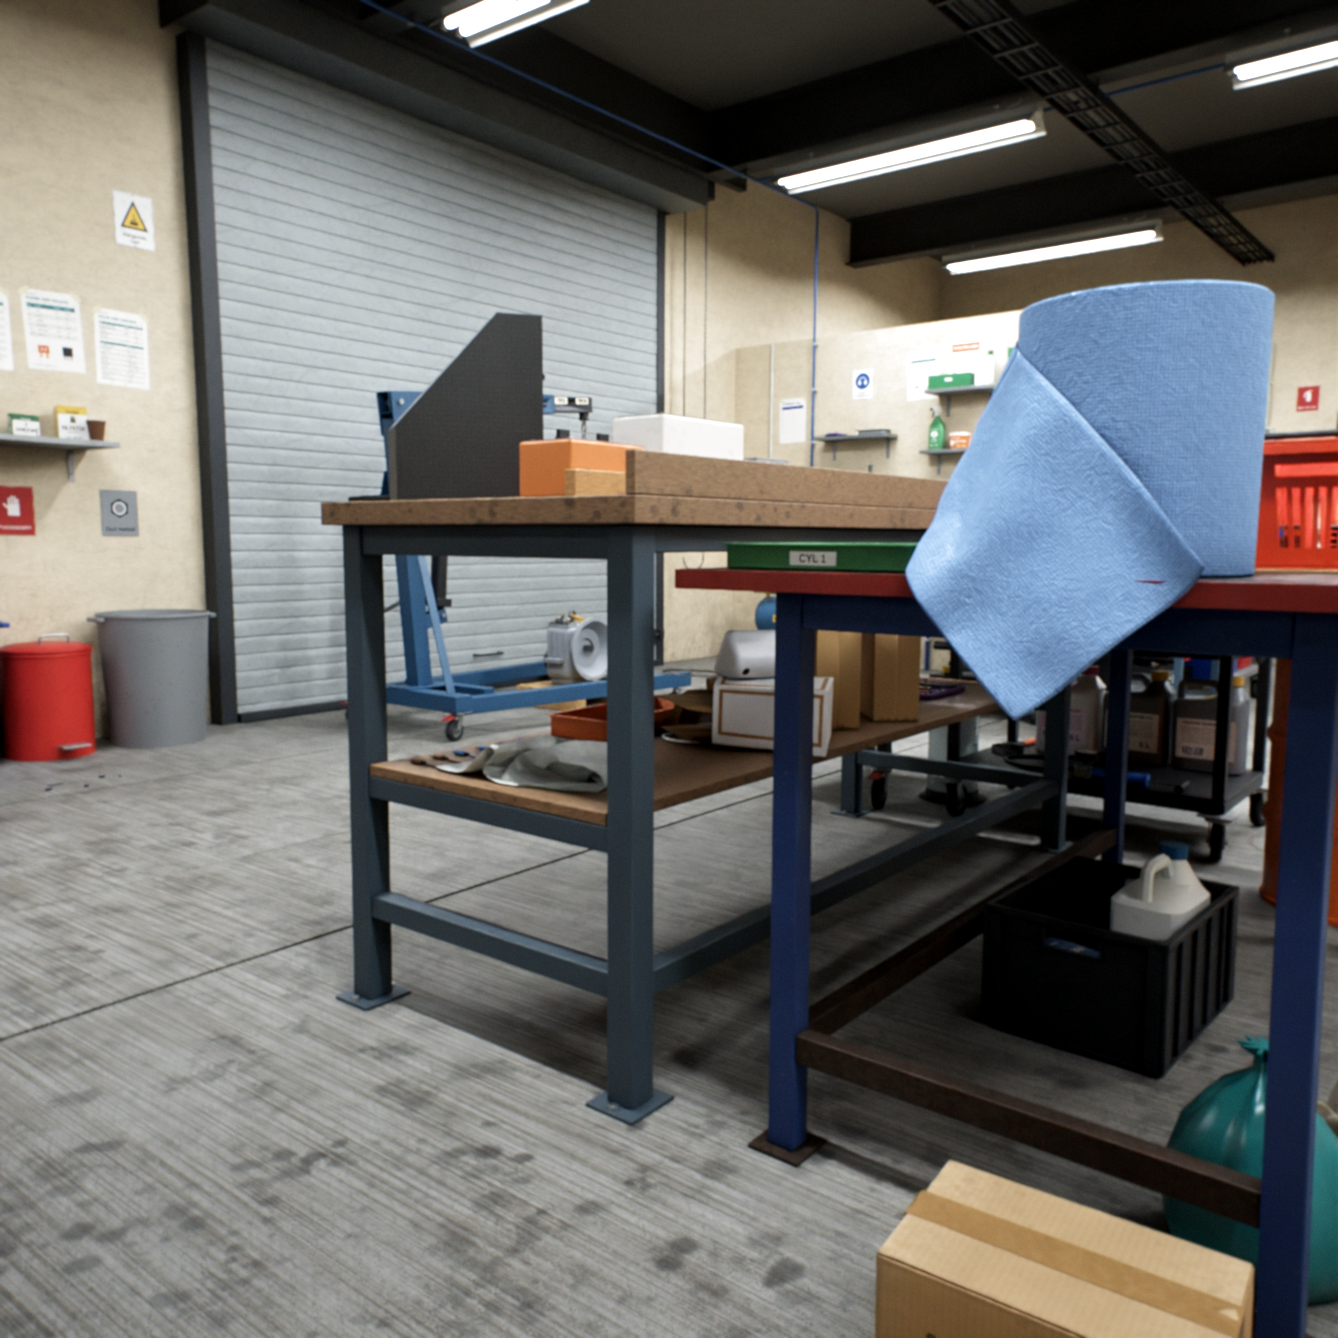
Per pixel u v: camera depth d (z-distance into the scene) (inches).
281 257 199.37
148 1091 67.29
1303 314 340.53
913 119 235.06
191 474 192.49
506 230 239.74
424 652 190.36
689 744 85.52
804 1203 56.04
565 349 256.46
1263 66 199.24
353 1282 50.20
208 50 186.75
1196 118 272.78
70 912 99.02
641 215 273.35
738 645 82.29
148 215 183.97
